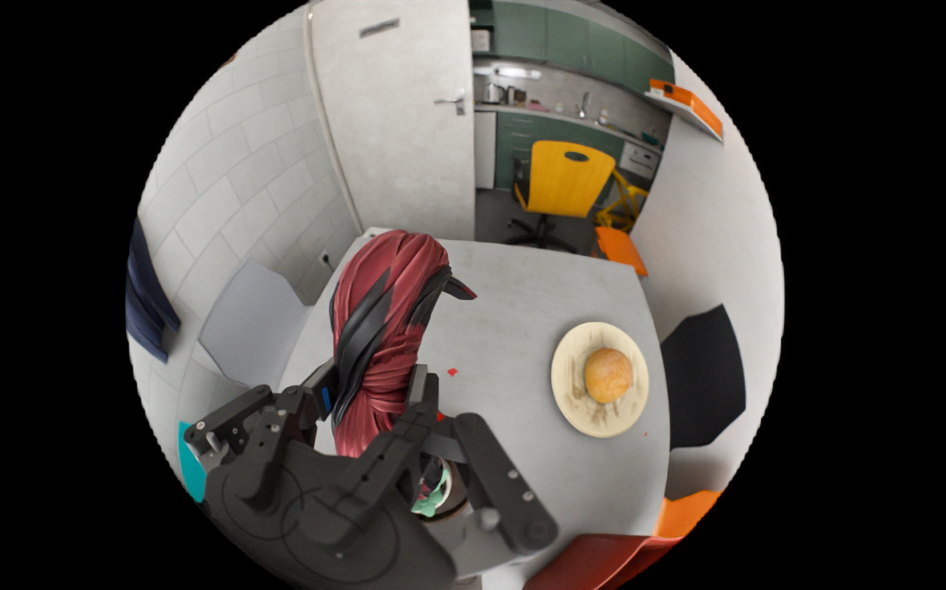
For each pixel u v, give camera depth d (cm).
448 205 131.2
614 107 131.1
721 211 30.4
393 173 116.8
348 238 141.8
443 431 7.4
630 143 123.8
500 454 5.7
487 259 46.9
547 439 25.7
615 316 36.5
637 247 96.6
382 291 9.1
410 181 120.4
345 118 86.3
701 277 47.0
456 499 21.3
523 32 80.1
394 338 9.8
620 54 60.0
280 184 73.6
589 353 32.2
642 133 124.1
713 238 38.0
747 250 19.6
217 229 46.2
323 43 40.9
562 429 26.2
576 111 147.7
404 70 64.3
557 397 27.5
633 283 41.1
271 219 74.4
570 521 16.9
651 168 128.6
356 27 37.1
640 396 25.3
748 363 16.8
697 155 34.1
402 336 10.0
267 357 58.2
